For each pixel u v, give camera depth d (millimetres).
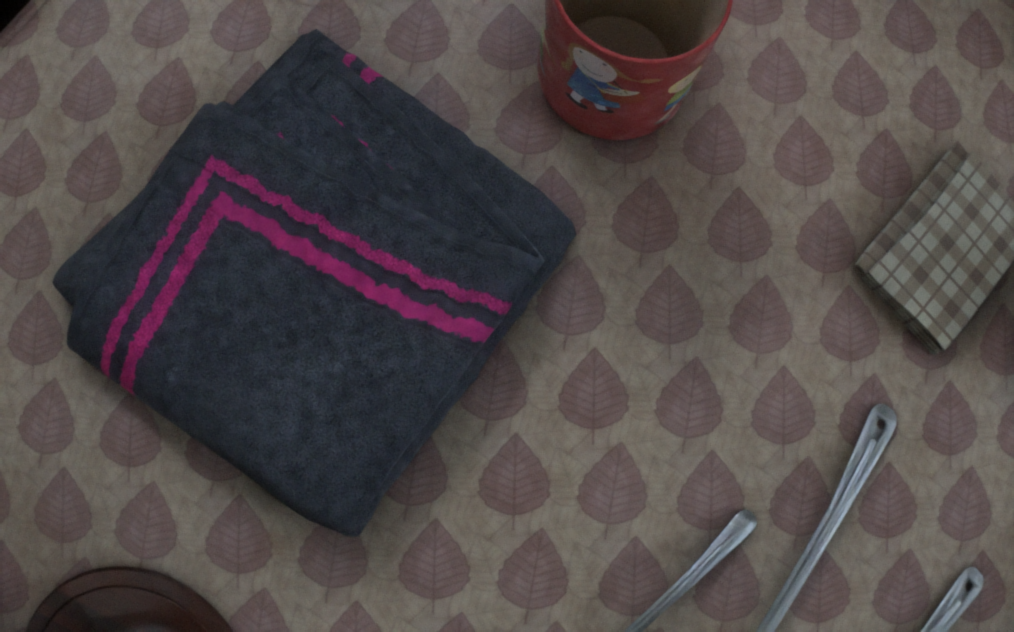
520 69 577
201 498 535
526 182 545
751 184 565
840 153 569
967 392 545
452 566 530
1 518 532
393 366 512
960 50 582
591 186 565
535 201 540
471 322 512
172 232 527
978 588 521
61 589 518
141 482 536
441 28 581
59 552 529
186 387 511
